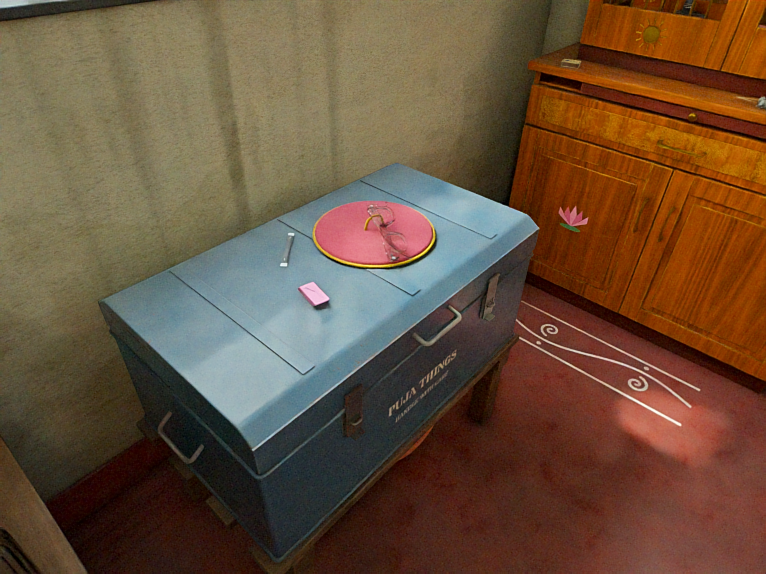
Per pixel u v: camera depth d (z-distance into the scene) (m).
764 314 1.446
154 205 1.052
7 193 0.848
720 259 1.459
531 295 1.954
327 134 1.329
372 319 0.862
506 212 1.150
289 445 0.745
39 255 0.927
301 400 0.743
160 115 0.983
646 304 1.677
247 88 1.099
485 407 1.431
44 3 0.770
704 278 1.512
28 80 0.805
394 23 1.341
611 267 1.702
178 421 0.914
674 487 1.343
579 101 1.527
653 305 1.656
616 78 1.438
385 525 1.248
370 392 0.870
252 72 1.091
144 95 0.945
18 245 0.894
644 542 1.229
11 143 0.823
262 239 1.045
